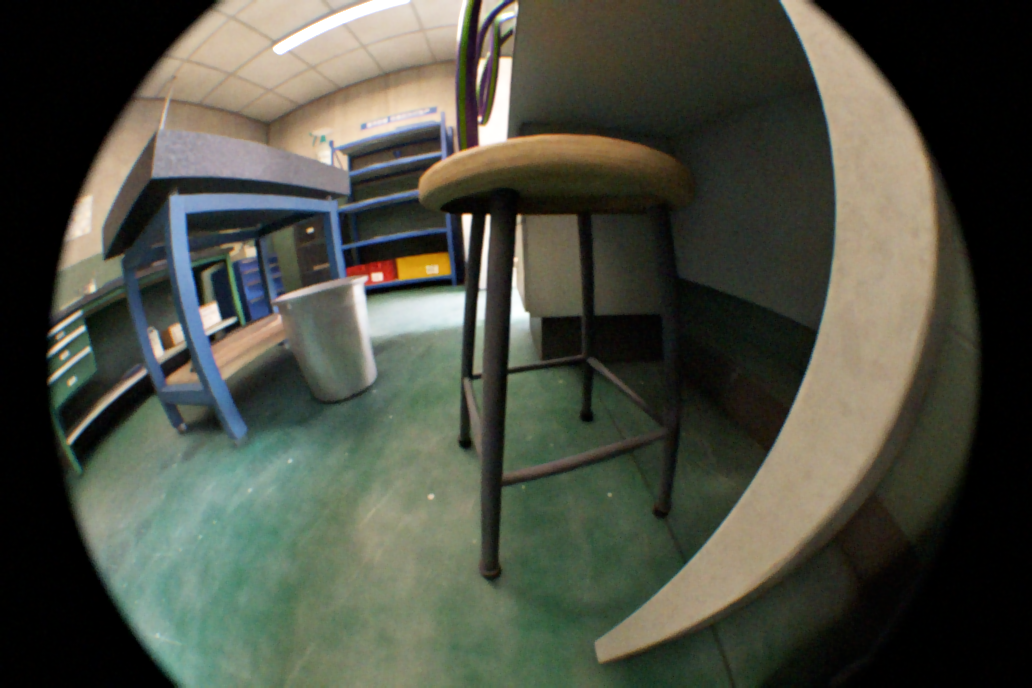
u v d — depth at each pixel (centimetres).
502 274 19.6
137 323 28.6
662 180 14.5
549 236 67.9
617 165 13.4
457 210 33.8
